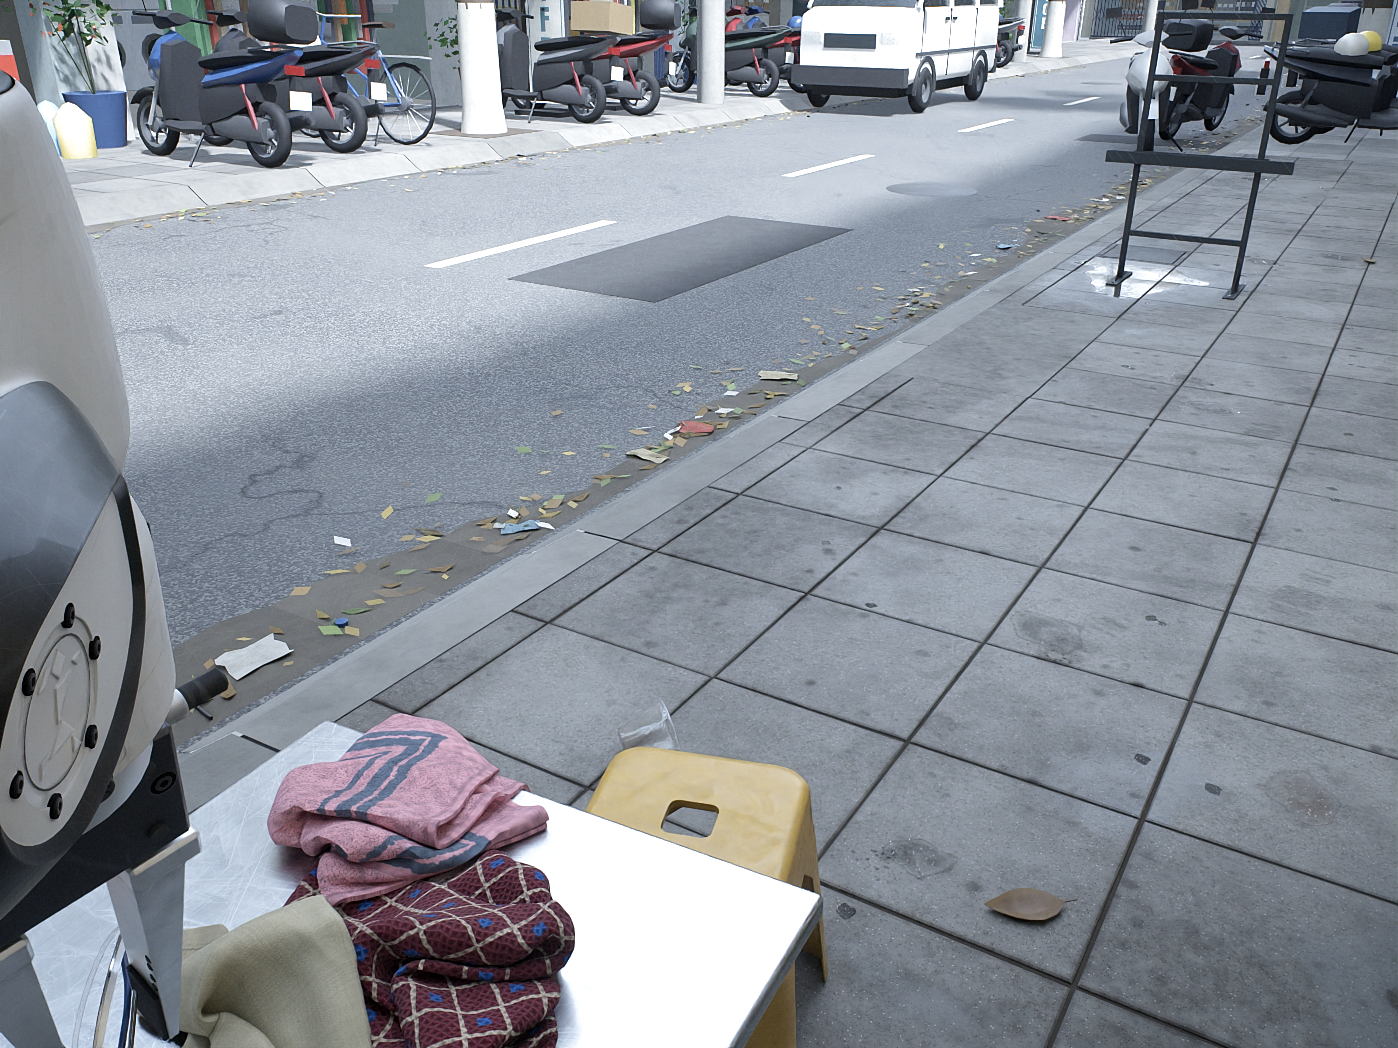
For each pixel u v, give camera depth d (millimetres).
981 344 4322
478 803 954
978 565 2643
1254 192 4920
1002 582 2568
